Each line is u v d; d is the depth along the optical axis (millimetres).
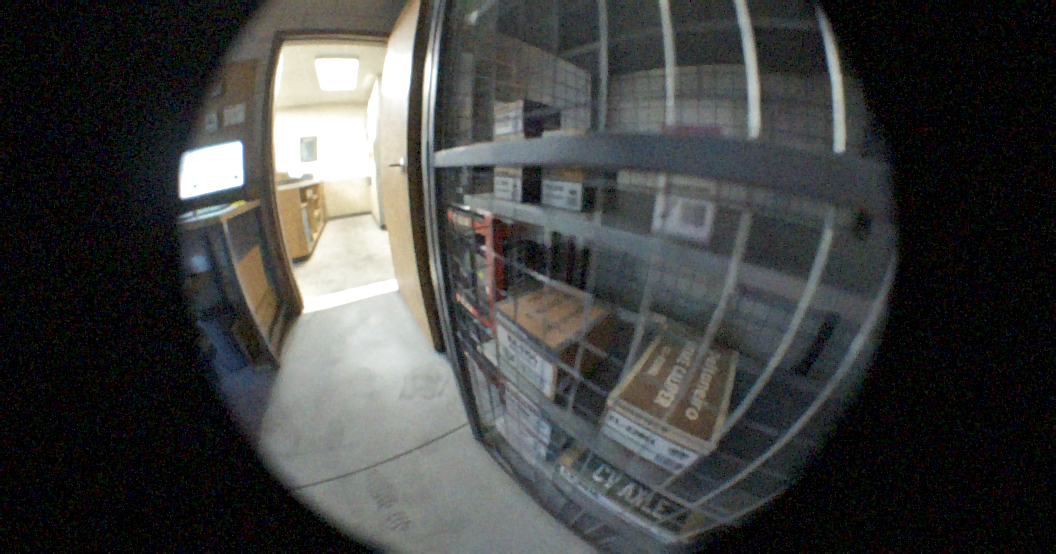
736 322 521
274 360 676
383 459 505
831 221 61
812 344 323
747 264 144
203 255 578
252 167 813
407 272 1205
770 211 89
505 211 368
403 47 842
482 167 843
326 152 3622
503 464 533
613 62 541
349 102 3662
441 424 725
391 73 1054
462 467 557
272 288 1023
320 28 828
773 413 267
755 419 275
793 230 271
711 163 102
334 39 963
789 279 117
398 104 921
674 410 260
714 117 491
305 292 1451
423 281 1030
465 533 316
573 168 301
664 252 199
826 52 155
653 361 369
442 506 394
